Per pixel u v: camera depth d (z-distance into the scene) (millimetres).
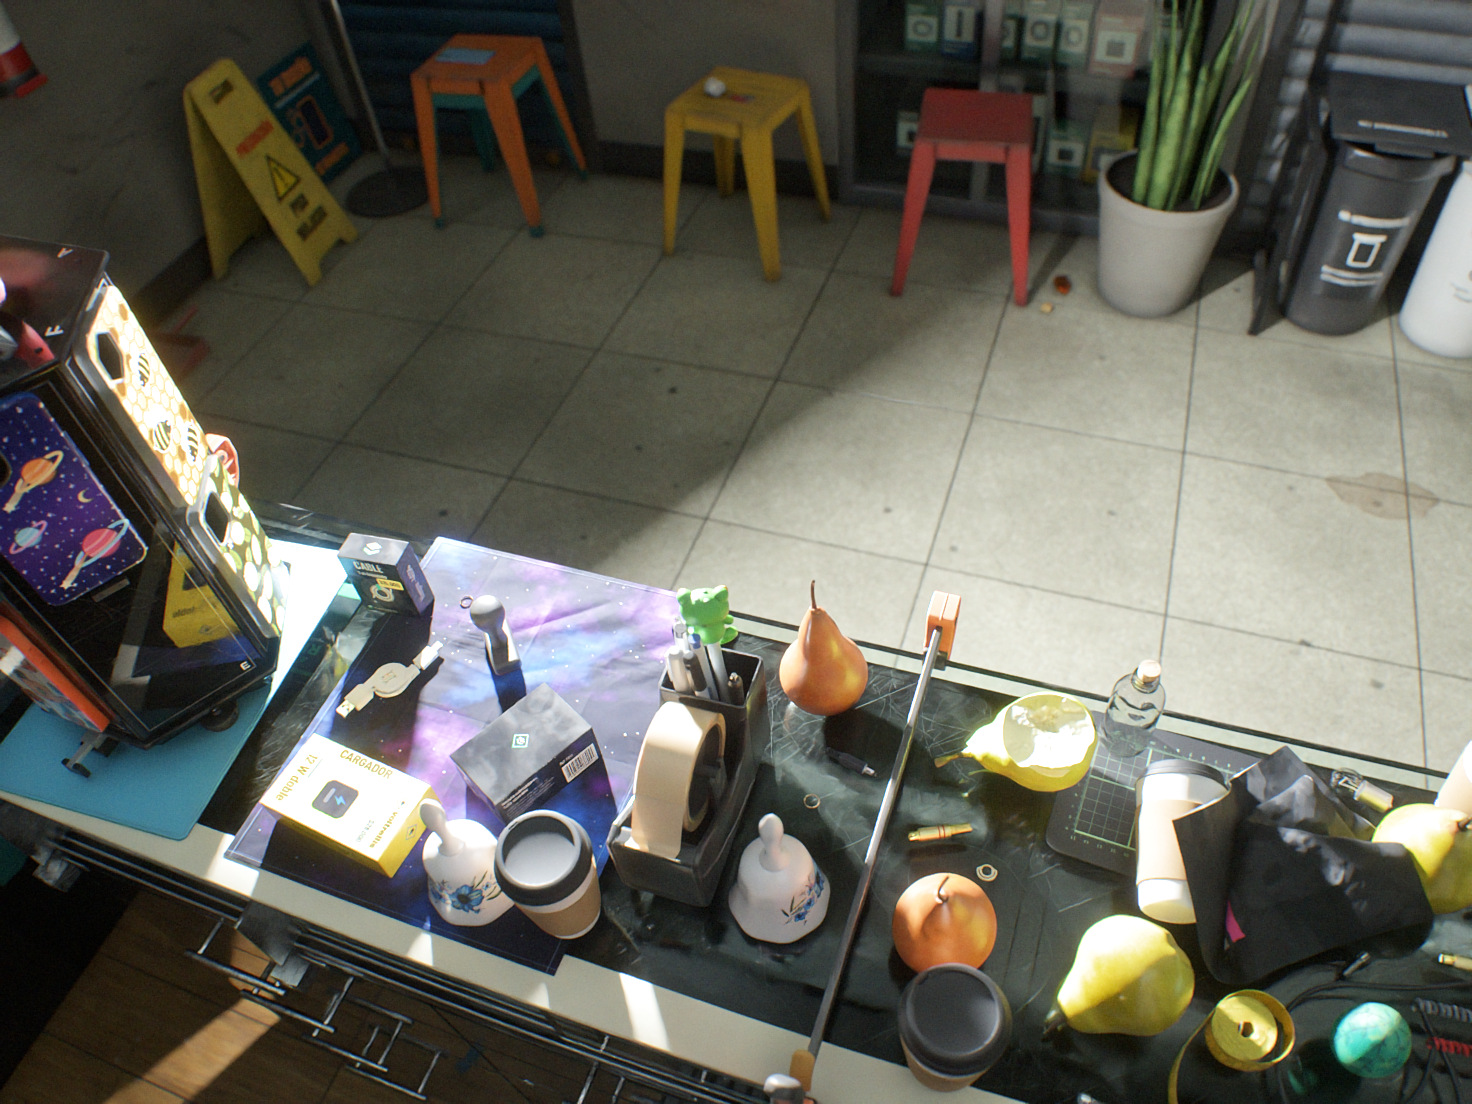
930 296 2867
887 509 2359
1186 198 2597
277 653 889
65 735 887
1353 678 1992
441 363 2812
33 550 672
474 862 729
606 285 2997
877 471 2440
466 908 746
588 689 891
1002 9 2621
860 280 2935
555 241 3169
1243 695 1986
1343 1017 641
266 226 3365
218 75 2783
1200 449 2424
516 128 2973
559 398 2683
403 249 3204
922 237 3058
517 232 3222
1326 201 2435
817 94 2965
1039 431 2495
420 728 874
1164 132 2382
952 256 2987
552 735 809
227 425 2707
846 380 2657
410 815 787
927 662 849
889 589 2212
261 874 795
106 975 1752
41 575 686
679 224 3184
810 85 2951
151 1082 1632
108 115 2715
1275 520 2268
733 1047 693
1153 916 719
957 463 2444
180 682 827
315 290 3092
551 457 2541
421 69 2935
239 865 801
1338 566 2174
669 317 2877
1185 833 694
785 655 850
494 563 990
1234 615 2110
